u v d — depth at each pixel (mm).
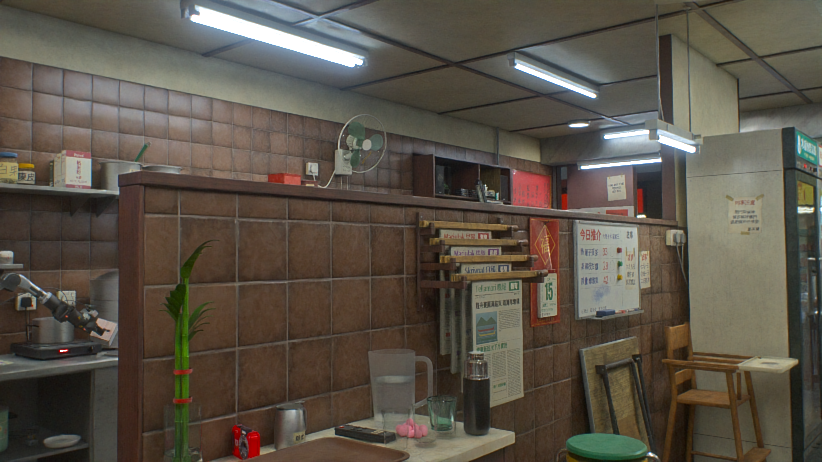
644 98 5734
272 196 1743
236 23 3558
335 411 1883
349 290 1940
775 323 3689
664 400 3766
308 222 1833
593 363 3037
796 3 3576
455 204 2321
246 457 1545
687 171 4005
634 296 3463
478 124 6748
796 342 3625
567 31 3991
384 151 5249
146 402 1465
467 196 6197
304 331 1808
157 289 1493
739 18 3796
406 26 3878
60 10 3578
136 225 1467
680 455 3928
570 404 2929
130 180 1488
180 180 1531
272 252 1736
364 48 4281
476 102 5825
